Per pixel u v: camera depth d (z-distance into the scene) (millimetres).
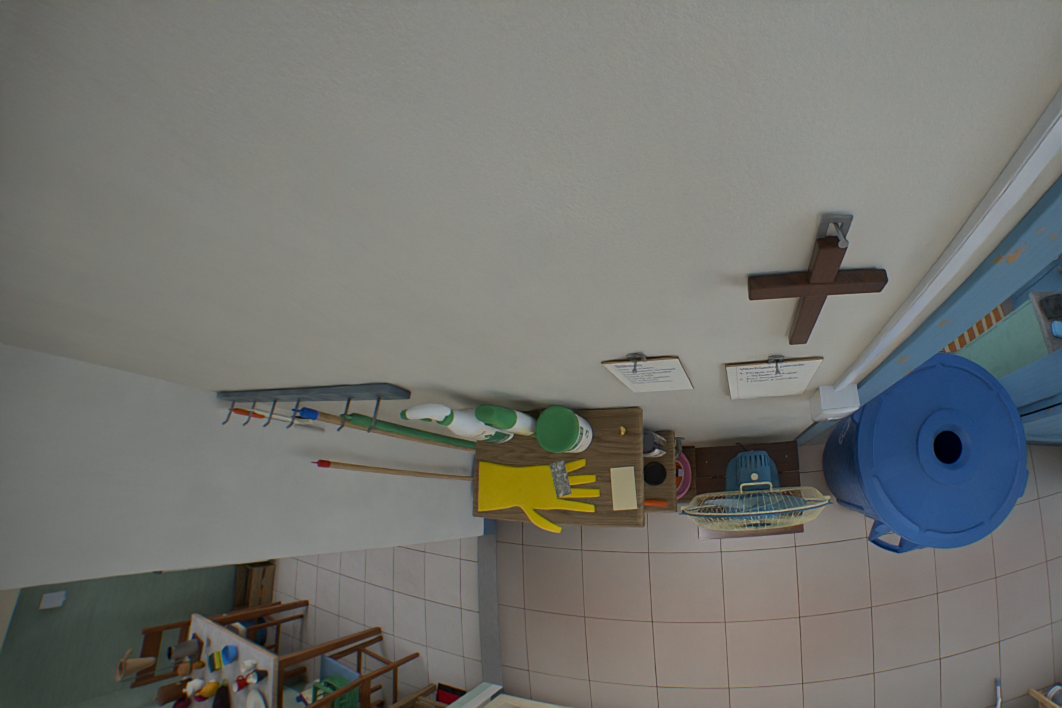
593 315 349
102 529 304
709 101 148
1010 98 132
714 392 669
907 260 281
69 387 285
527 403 701
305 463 835
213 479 543
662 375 529
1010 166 171
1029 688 1281
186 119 83
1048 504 1661
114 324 218
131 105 67
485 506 689
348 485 994
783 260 279
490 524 1839
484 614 1693
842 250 243
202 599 1334
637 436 728
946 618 1524
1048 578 1504
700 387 629
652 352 456
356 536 977
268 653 962
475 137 148
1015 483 1011
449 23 94
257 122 99
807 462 1921
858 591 1644
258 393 554
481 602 1721
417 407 518
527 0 94
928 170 186
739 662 1557
